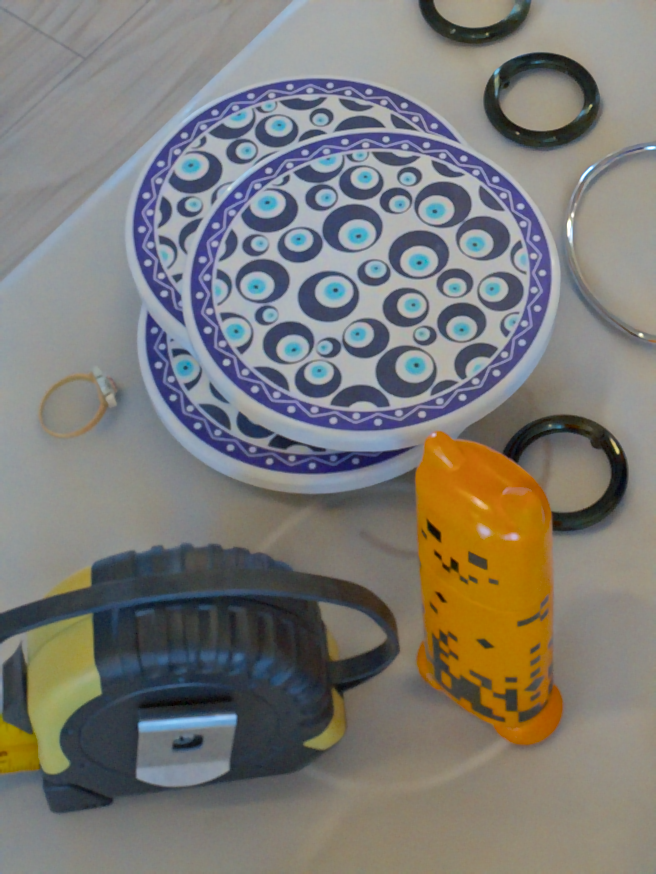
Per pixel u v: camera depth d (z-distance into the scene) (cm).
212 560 60.6
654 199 75.6
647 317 73.1
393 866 63.3
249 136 72.6
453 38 78.9
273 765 63.7
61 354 72.2
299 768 64.1
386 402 66.3
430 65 78.6
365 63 78.7
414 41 79.2
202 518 69.1
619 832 63.8
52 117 174.4
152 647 59.1
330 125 72.8
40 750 62.1
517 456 69.7
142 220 70.8
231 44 178.4
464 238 69.4
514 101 77.8
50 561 68.3
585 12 80.0
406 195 70.3
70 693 59.5
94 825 63.9
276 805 64.2
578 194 75.3
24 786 64.5
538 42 79.2
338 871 63.2
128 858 63.4
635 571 68.2
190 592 59.3
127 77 176.6
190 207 71.1
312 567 68.2
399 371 66.8
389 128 71.7
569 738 65.3
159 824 63.9
